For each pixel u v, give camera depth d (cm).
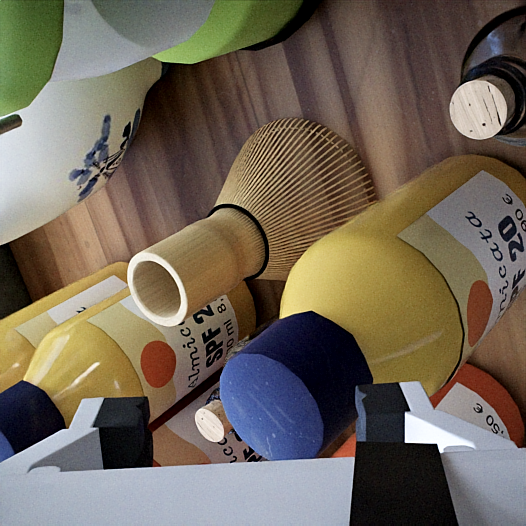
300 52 34.4
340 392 21.2
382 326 22.7
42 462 15.0
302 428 21.1
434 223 25.3
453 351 23.9
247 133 37.9
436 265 23.9
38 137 33.8
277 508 11.8
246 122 37.7
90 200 46.8
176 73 39.0
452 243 25.0
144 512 11.8
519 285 28.2
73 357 34.2
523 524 11.1
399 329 22.9
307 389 20.5
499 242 26.7
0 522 11.8
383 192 34.7
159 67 37.5
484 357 35.0
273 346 21.3
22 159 34.5
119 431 16.5
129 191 44.5
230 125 38.3
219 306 39.3
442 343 23.4
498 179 29.0
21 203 36.1
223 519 11.6
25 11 20.8
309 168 36.5
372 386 17.7
